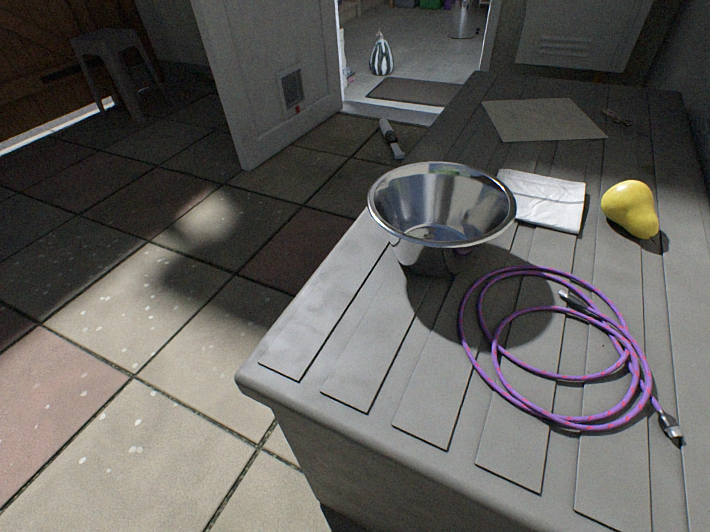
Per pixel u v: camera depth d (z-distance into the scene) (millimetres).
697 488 335
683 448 359
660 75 1343
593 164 729
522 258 555
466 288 515
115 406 1015
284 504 832
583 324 468
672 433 362
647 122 843
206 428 961
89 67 2385
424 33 3517
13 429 982
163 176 1872
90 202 1733
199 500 845
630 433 371
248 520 813
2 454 937
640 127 828
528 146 785
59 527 821
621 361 414
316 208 1625
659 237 574
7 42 2026
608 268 529
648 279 515
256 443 930
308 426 423
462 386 414
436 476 356
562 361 433
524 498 338
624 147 764
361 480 520
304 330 477
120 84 2187
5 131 2128
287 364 443
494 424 383
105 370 1095
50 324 1230
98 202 1738
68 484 882
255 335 1159
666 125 823
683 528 317
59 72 2251
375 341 460
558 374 413
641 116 866
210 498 847
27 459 926
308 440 505
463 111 923
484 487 346
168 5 2417
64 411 1010
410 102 2375
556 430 379
